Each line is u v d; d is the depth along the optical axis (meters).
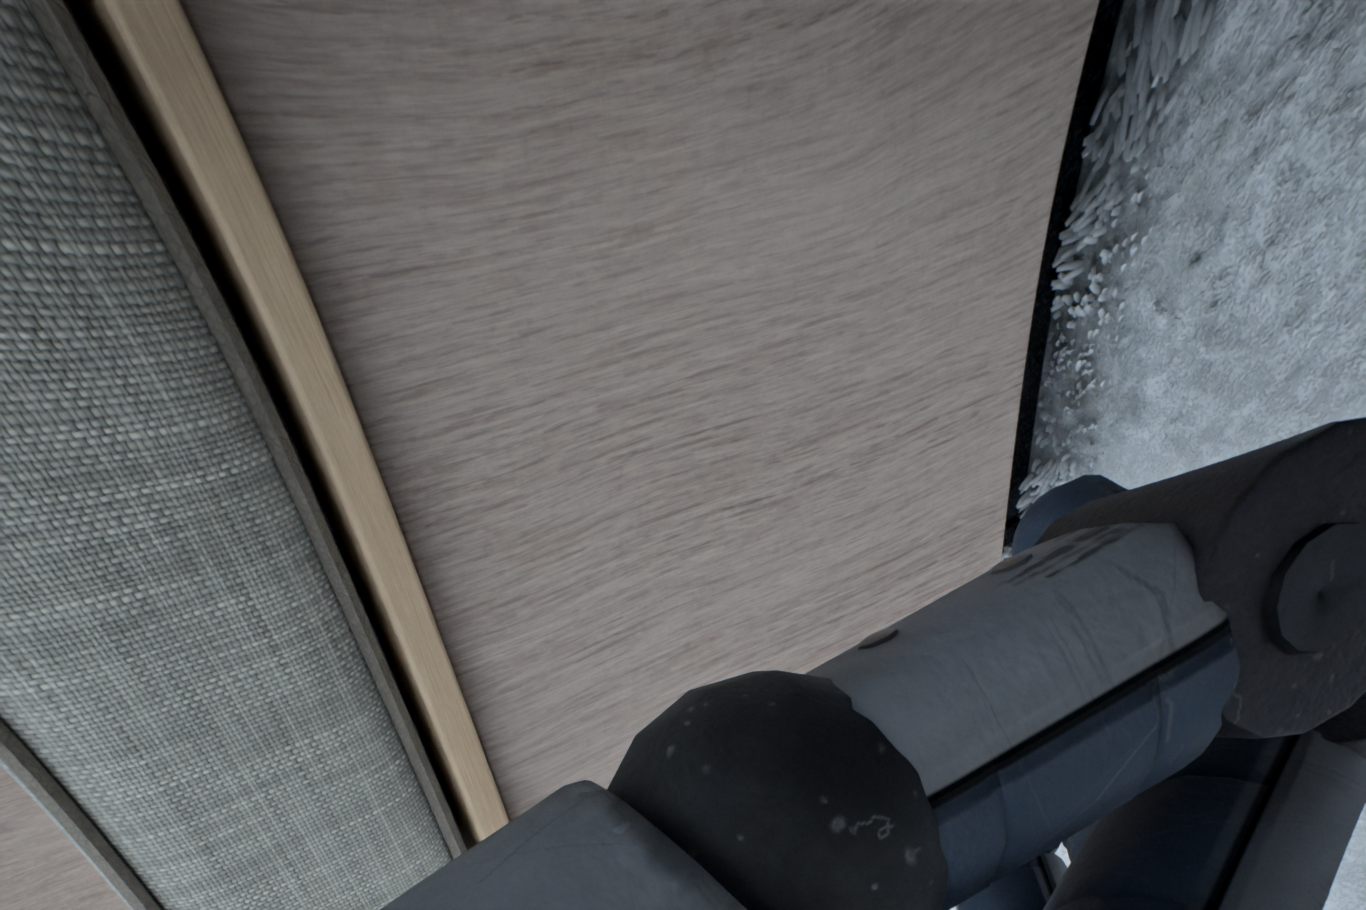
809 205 0.270
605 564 0.283
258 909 0.257
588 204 0.235
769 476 0.305
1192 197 0.355
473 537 0.255
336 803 0.254
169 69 0.183
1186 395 0.376
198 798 0.232
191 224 0.205
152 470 0.196
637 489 0.278
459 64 0.212
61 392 0.185
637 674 0.311
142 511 0.198
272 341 0.202
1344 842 0.056
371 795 0.260
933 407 0.334
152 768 0.222
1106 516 0.050
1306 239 0.338
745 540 0.311
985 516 0.381
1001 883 0.101
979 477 0.367
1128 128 0.364
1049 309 0.400
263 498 0.211
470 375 0.235
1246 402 0.363
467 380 0.235
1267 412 0.359
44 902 0.961
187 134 0.185
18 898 0.946
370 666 0.247
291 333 0.202
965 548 0.383
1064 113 0.312
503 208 0.225
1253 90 0.339
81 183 0.180
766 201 0.262
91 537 0.196
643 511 0.282
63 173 0.179
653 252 0.249
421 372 0.228
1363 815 0.399
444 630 0.262
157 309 0.189
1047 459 0.433
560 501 0.265
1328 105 0.329
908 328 0.311
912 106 0.278
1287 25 0.332
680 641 0.315
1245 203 0.346
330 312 0.213
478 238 0.224
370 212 0.211
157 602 0.207
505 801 0.303
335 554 0.228
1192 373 0.372
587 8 0.222
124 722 0.214
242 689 0.225
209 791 0.233
